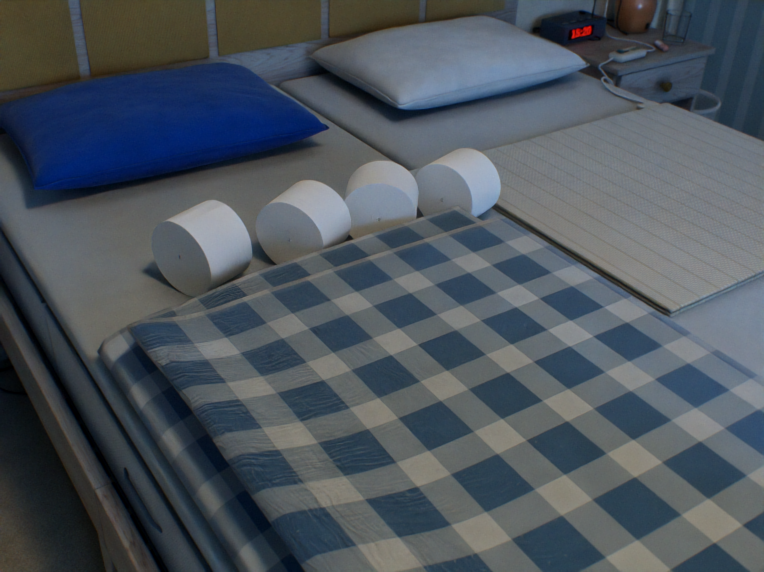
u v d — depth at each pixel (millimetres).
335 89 2246
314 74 2364
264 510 902
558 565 845
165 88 1832
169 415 1108
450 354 1128
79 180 1636
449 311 1212
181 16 2070
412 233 1452
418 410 1032
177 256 1379
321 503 898
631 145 1957
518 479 941
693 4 3166
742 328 1384
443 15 2513
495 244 1376
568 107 2190
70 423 1421
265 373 1077
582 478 946
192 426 1086
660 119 2098
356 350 1128
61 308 1382
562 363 1119
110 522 1254
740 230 1630
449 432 1001
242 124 1784
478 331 1173
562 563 847
